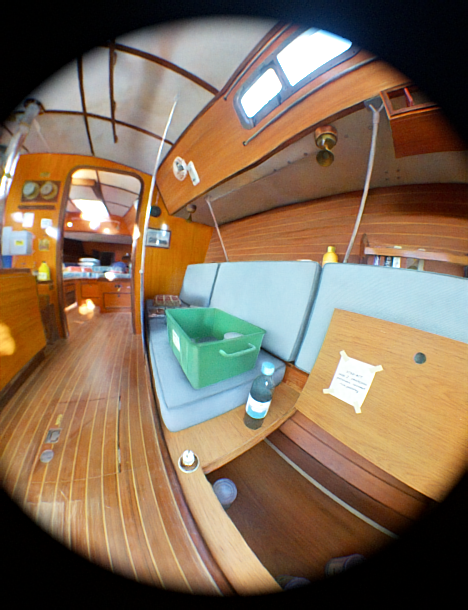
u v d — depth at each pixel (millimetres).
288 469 377
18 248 589
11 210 485
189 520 117
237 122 480
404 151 173
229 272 938
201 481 199
